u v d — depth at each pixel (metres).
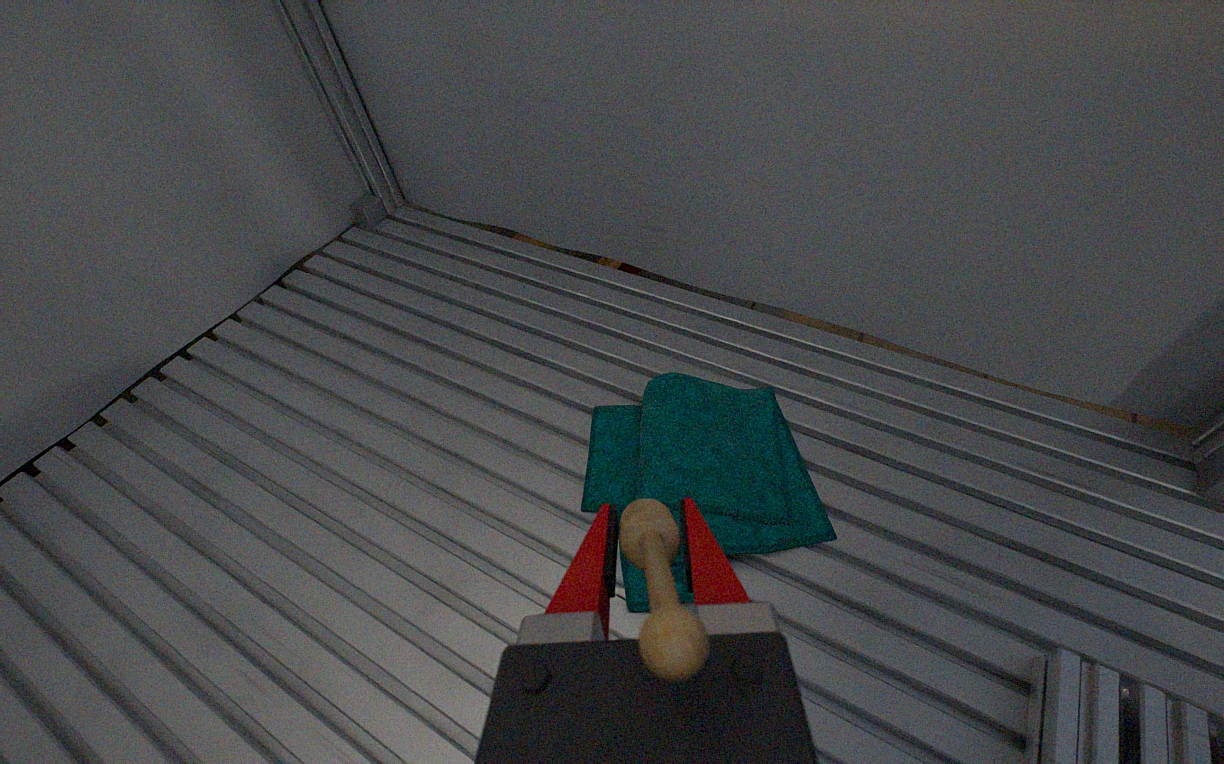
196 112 0.515
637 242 0.571
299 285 0.624
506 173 0.593
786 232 0.475
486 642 0.362
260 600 0.392
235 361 0.552
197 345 0.572
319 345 0.557
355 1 0.519
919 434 0.438
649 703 0.108
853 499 0.406
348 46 0.571
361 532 0.420
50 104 0.426
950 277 0.427
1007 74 0.323
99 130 0.456
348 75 0.592
